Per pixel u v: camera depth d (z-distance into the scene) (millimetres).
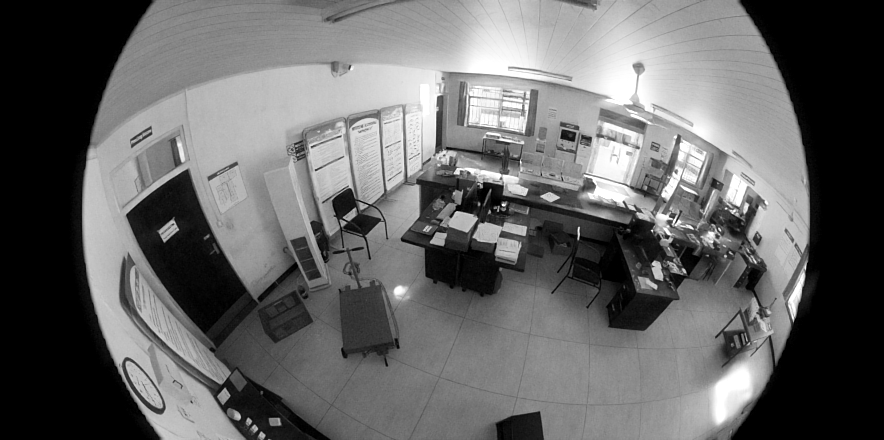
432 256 2675
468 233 2352
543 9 731
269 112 1989
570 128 6042
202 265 1529
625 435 942
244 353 1609
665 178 5419
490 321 2464
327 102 2828
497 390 1734
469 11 939
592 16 624
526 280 3020
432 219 2914
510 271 3175
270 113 2008
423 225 2759
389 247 3537
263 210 2270
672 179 4117
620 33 676
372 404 1547
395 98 4450
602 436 1049
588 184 4902
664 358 1571
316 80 2481
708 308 1914
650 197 5862
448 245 2434
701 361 1204
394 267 3173
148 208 769
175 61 326
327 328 2214
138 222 632
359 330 2087
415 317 2488
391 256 3364
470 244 2516
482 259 2314
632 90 2378
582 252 3523
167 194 1013
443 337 2276
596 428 1157
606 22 624
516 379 1823
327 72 2601
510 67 3583
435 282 2935
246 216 2030
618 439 938
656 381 1351
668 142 4928
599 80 2639
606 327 2225
